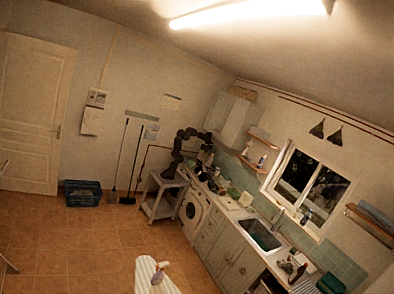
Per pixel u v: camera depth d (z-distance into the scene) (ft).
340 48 2.198
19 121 5.899
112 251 6.805
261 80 8.178
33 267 4.613
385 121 3.995
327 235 5.699
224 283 6.635
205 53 7.284
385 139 4.586
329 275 4.938
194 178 9.071
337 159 5.882
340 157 5.803
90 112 7.468
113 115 8.321
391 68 1.825
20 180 6.745
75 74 6.731
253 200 8.584
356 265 4.653
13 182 6.596
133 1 3.595
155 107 9.156
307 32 2.284
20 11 4.579
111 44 6.854
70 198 8.254
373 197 4.725
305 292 4.455
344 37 1.885
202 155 10.992
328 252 5.507
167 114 9.636
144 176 10.638
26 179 6.896
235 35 3.811
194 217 8.678
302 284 4.719
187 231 9.224
